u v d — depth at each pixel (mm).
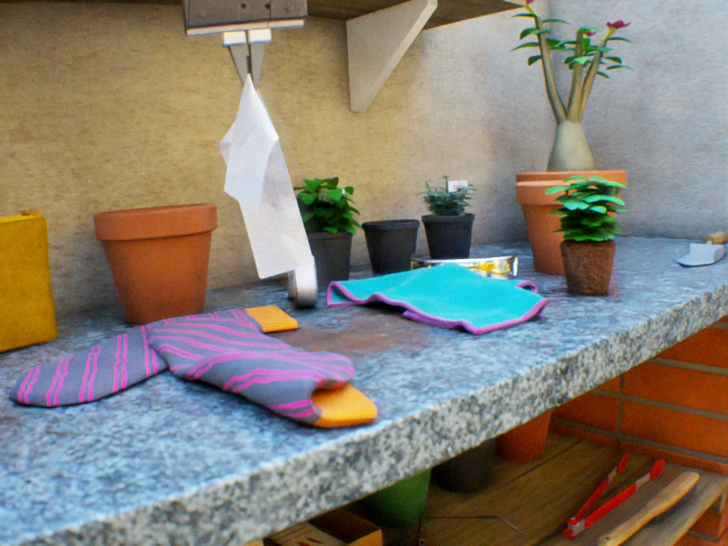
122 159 777
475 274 691
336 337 569
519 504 972
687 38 1075
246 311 661
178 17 804
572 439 1197
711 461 991
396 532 922
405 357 498
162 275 646
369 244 911
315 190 814
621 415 1127
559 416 1231
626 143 1214
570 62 1155
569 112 1075
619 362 535
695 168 1110
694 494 923
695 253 919
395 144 1054
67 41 716
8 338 565
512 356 481
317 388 410
